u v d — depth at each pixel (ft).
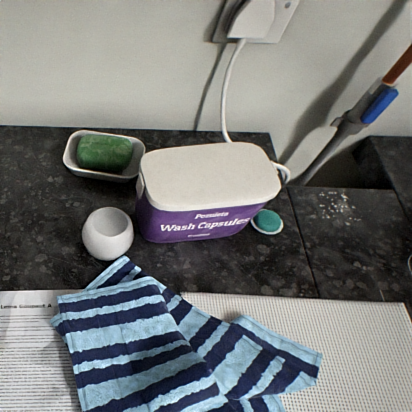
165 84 1.672
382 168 1.737
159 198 1.313
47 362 1.326
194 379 1.110
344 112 1.619
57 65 1.628
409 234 1.548
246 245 1.543
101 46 1.539
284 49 1.497
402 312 1.376
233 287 1.451
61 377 1.299
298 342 1.339
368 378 1.268
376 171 1.770
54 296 1.452
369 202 1.634
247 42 1.458
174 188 1.332
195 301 1.426
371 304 1.402
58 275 1.498
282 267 1.489
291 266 1.490
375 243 1.531
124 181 1.680
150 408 1.124
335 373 1.279
